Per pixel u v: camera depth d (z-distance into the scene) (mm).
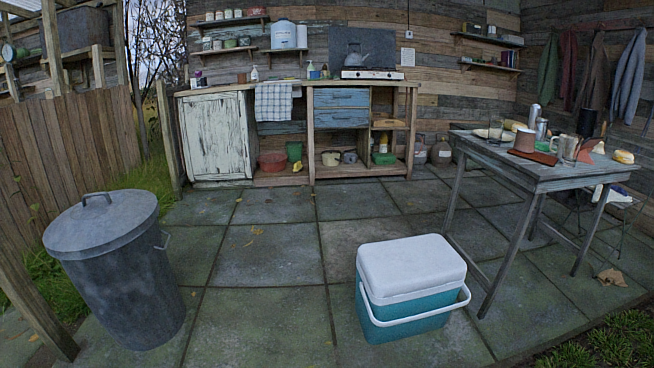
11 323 788
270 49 2213
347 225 1798
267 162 2351
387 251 988
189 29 2257
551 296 1034
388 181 2469
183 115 2053
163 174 2583
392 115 2620
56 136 1450
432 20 2443
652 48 1155
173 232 1683
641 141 997
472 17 2441
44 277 1095
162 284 887
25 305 577
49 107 1364
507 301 1066
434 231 1688
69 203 1591
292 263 1442
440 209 1955
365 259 952
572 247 1133
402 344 939
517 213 1828
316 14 2349
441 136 2811
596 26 1475
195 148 2174
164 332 887
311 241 1635
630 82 1286
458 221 1783
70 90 2200
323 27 2405
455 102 2802
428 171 2688
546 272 1198
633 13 1225
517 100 2799
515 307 1022
